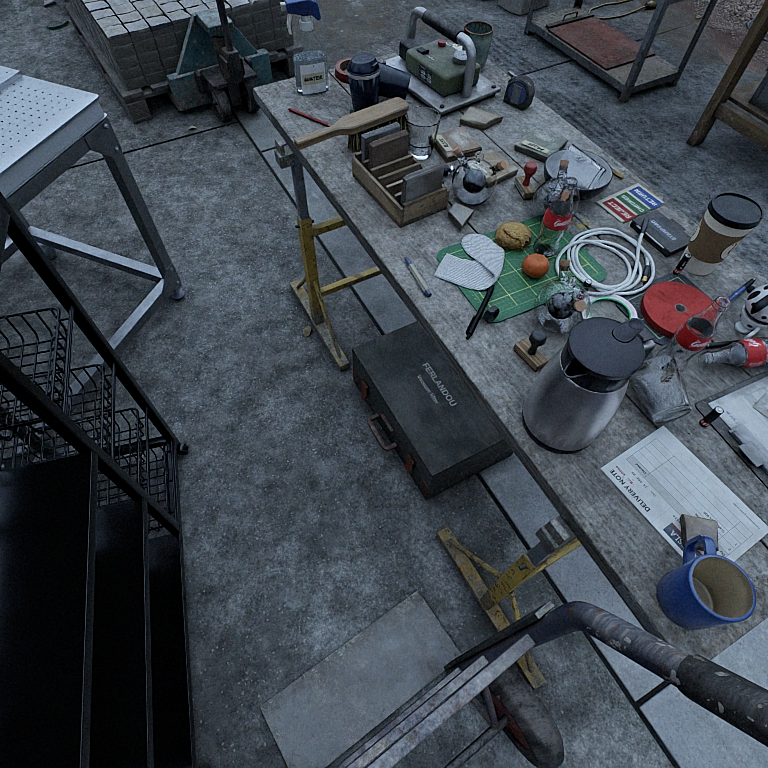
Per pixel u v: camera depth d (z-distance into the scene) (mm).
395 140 1137
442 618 1428
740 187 2452
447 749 1269
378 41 3182
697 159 2567
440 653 1373
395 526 1564
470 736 1283
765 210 2364
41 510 930
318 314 1898
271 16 2706
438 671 1351
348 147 1285
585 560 1516
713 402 899
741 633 706
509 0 3368
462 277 1049
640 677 1356
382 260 1083
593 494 811
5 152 1252
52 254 2139
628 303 1012
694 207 2371
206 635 1399
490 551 1527
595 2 3501
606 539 773
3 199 862
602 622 472
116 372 1270
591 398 715
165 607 1340
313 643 1391
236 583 1472
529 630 635
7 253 2042
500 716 1256
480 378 926
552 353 957
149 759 951
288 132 1327
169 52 2561
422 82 1418
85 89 2858
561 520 827
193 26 2447
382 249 1100
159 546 1424
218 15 2389
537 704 1104
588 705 1321
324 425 1747
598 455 847
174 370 1862
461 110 1388
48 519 921
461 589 1469
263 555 1515
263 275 2117
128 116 2721
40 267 970
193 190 2402
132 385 1327
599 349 685
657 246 1103
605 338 695
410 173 1075
